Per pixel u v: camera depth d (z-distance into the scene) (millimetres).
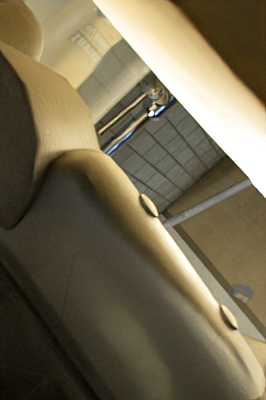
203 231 1692
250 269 1636
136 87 1037
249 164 87
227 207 1682
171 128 1284
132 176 1361
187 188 1714
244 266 1642
